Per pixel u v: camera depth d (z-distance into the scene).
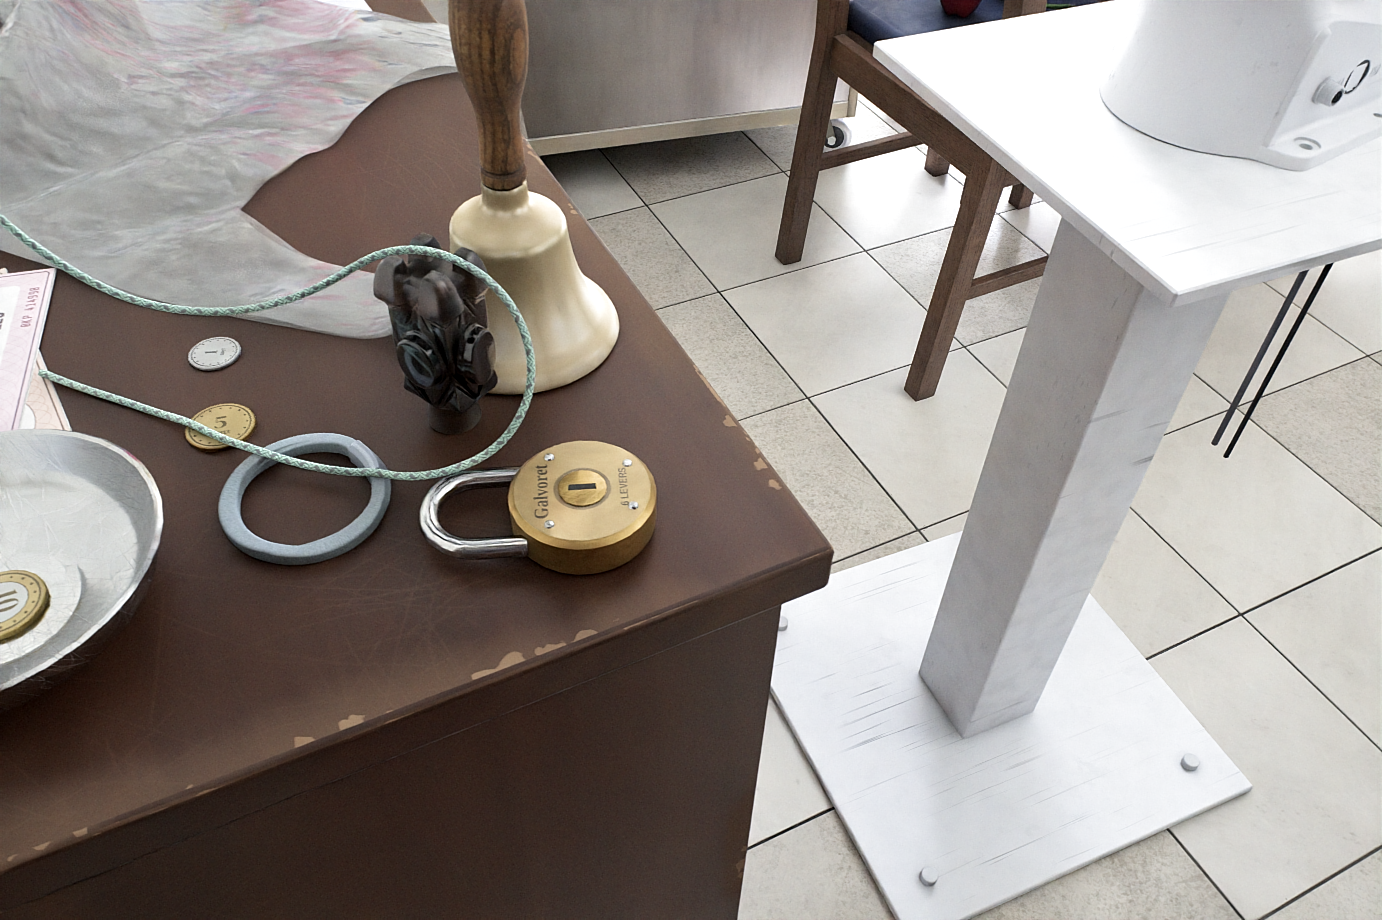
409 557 0.362
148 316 0.449
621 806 0.443
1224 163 0.703
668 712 0.408
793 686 1.296
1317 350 1.791
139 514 0.351
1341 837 1.191
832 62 1.669
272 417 0.408
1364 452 1.623
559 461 0.372
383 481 0.378
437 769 0.362
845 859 1.160
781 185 2.112
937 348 1.611
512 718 0.362
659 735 0.417
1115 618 1.394
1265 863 1.168
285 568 0.358
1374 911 1.134
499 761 0.377
